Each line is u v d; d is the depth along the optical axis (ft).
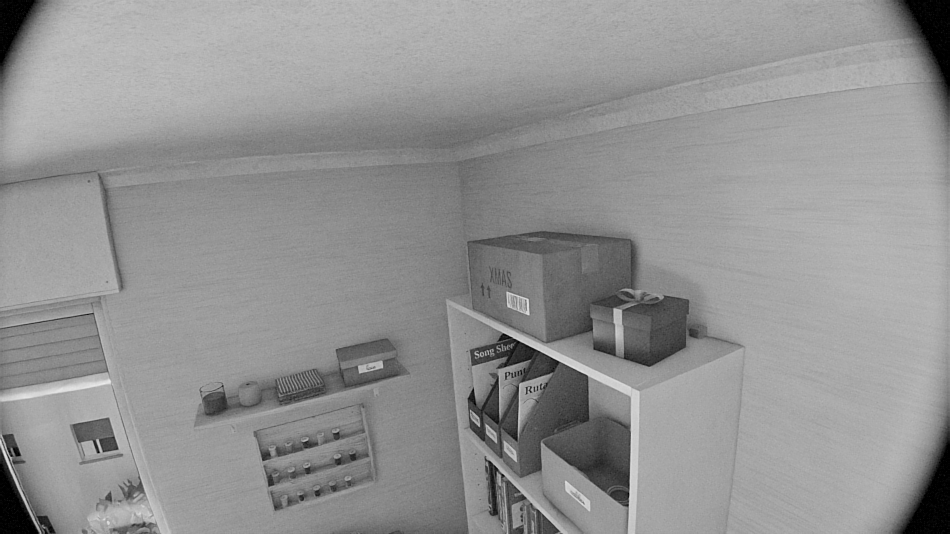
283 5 1.154
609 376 2.533
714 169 2.768
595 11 1.407
